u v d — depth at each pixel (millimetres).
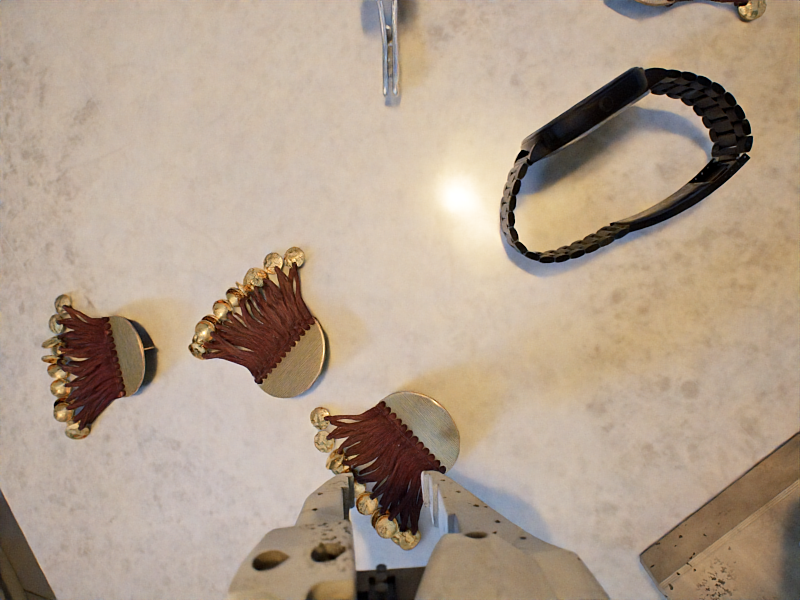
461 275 164
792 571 128
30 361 197
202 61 183
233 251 180
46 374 196
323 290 173
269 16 178
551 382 158
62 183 195
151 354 187
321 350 165
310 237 174
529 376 159
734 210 148
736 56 148
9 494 199
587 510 155
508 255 161
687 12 151
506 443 161
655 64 153
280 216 177
